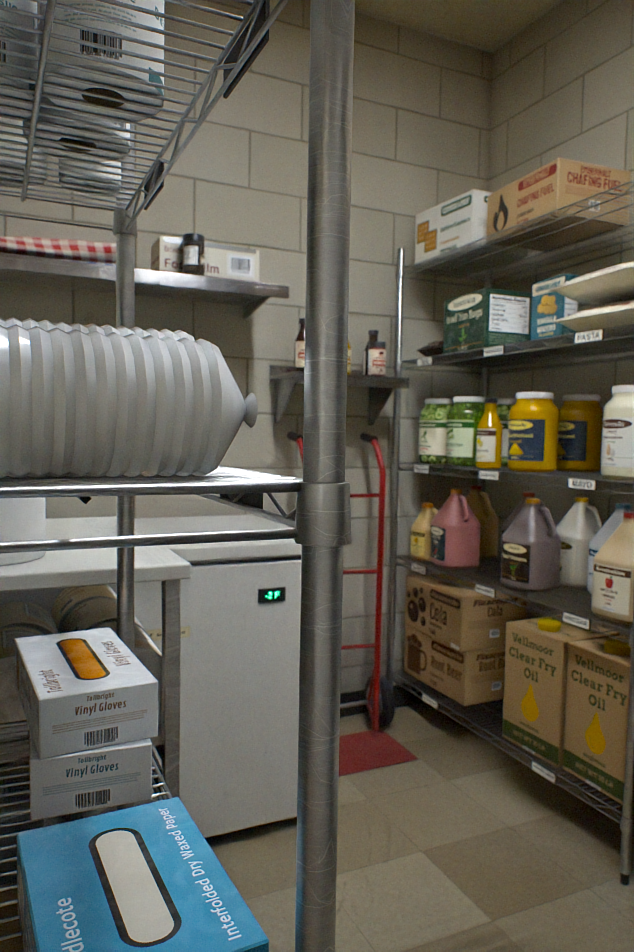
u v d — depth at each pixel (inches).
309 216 15.72
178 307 97.53
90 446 15.75
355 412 110.31
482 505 110.30
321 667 16.19
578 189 81.73
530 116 108.32
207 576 73.81
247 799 77.57
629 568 72.26
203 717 74.74
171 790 44.74
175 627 44.09
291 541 77.68
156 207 95.32
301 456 99.53
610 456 73.87
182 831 23.66
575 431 89.44
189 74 95.90
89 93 25.63
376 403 108.76
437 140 113.02
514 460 88.04
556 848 77.86
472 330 94.66
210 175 98.09
